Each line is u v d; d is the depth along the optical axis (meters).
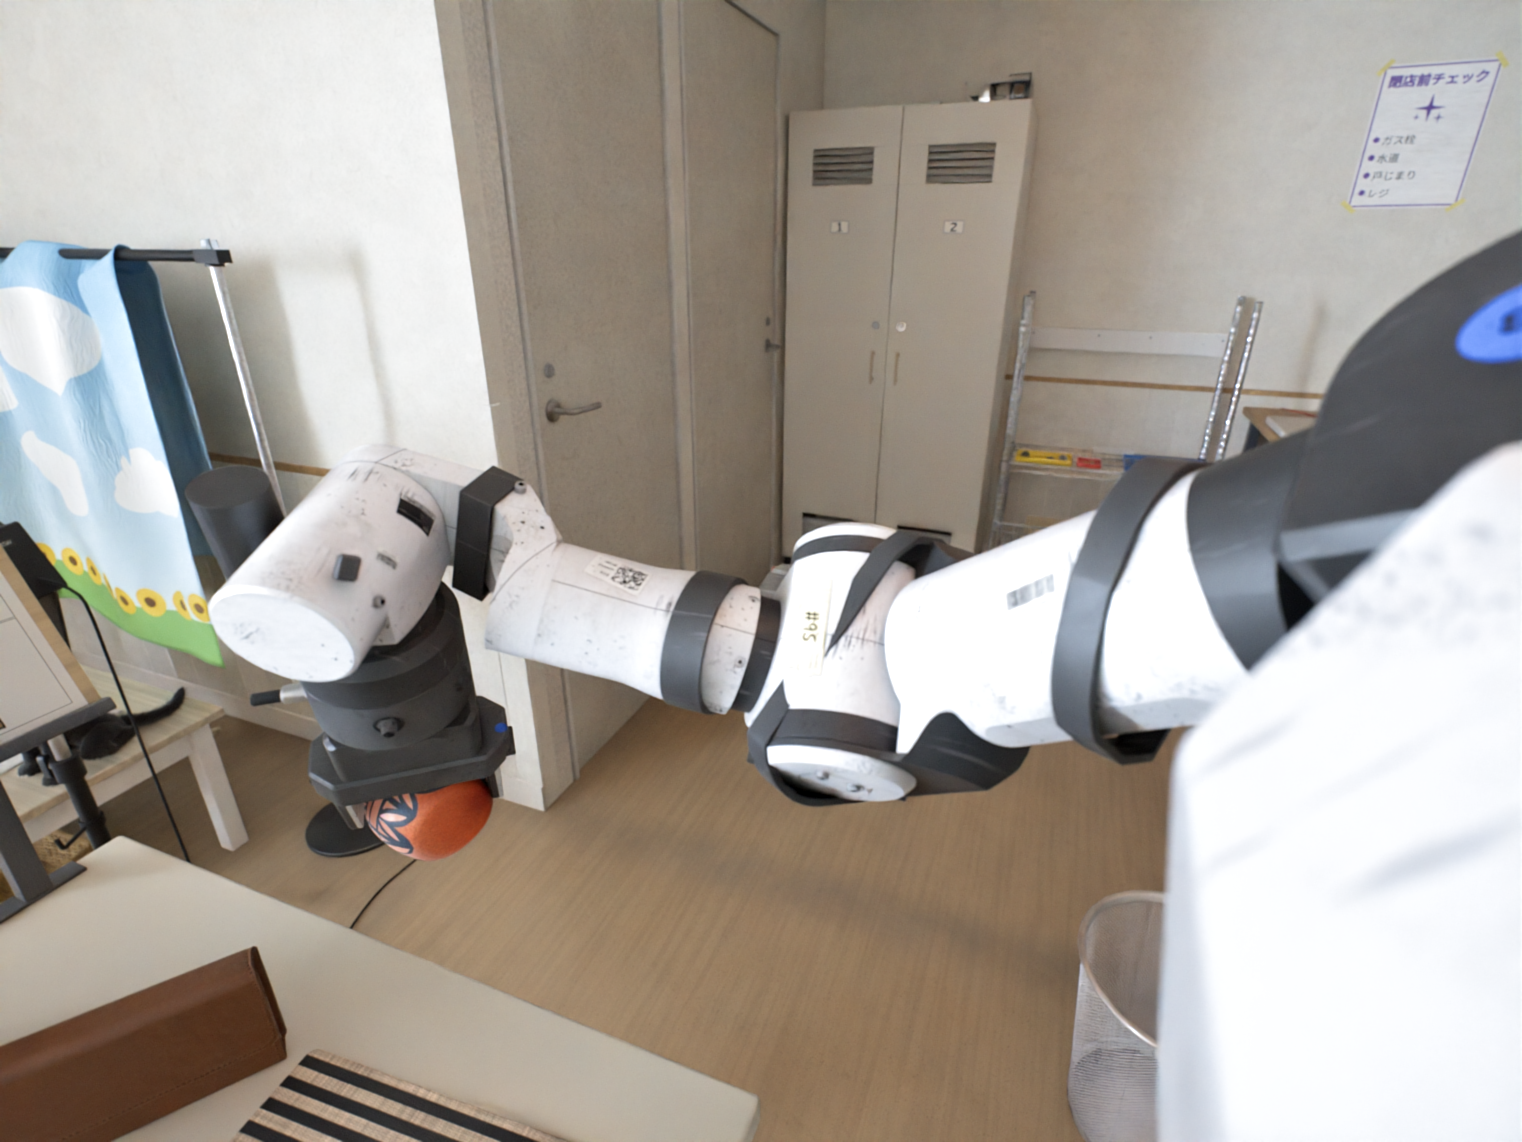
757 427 2.851
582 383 1.769
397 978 0.593
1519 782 0.067
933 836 1.816
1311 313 2.653
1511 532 0.092
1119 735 0.322
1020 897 1.647
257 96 1.414
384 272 1.458
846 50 2.870
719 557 2.699
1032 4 2.615
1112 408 2.995
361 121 1.353
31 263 1.473
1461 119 2.337
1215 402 2.800
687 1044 1.338
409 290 1.452
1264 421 2.560
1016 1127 1.216
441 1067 0.529
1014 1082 1.282
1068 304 2.917
